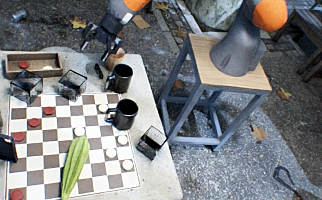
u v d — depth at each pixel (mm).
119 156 1039
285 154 2275
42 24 2384
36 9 2473
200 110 2302
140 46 2567
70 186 888
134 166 1032
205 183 1914
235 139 2222
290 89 2813
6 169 902
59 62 1177
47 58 1205
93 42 2426
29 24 2341
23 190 879
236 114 2391
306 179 2181
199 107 2319
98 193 938
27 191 880
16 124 1002
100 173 981
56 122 1050
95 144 1041
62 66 1218
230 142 2189
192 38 1641
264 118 2457
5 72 1119
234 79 1525
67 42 2340
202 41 1651
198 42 1634
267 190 2020
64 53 1266
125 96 1217
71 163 915
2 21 2277
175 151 1999
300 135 2456
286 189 2072
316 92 2906
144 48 2566
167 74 2446
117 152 1047
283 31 3156
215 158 2060
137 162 1046
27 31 2288
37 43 2242
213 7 2979
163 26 2848
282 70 2972
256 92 1561
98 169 987
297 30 3254
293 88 2837
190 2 3151
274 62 3019
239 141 2221
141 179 1010
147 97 1248
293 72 3007
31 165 931
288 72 2981
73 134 1040
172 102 2124
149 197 979
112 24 990
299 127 2515
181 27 2938
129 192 969
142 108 1203
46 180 916
